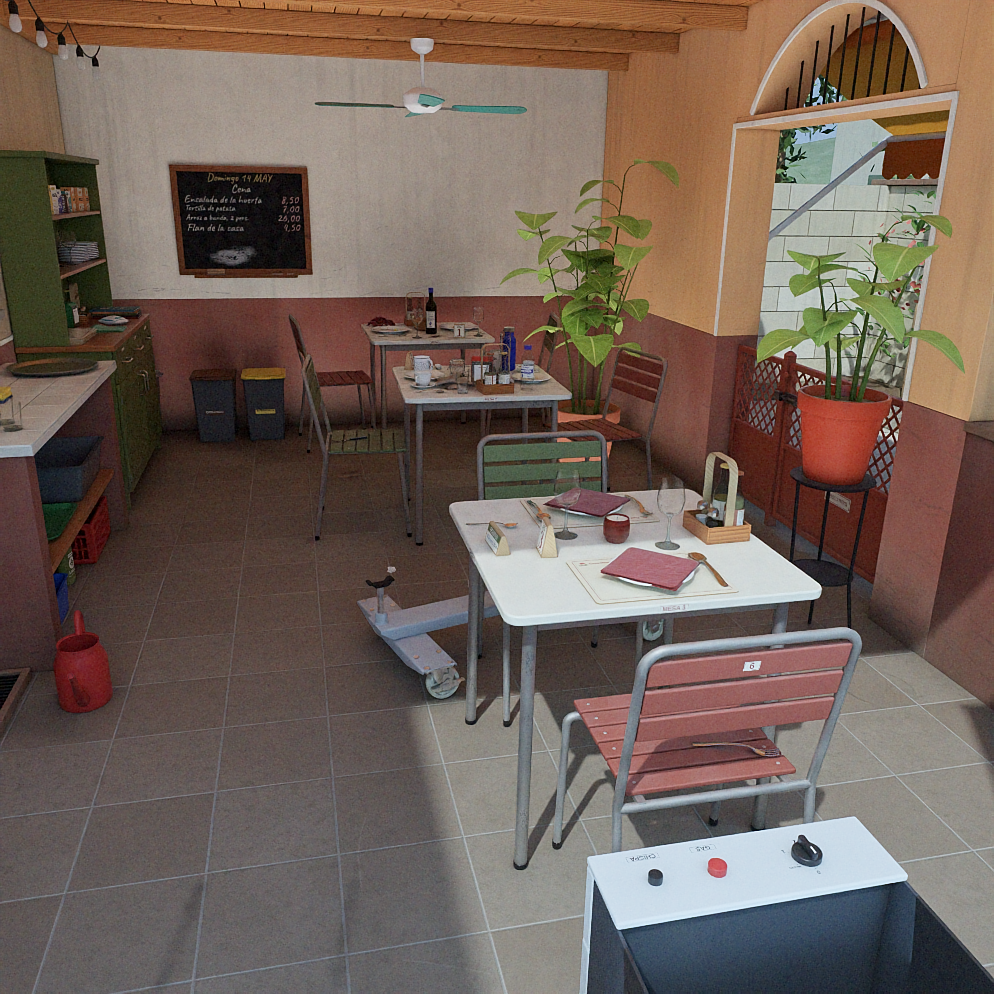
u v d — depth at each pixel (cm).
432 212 625.8
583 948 127.6
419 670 293.7
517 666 325.5
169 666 321.4
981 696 307.6
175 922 209.5
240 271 607.9
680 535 247.8
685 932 118.3
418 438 418.5
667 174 483.2
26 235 424.3
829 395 314.3
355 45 546.6
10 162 413.3
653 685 168.5
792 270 726.9
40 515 305.0
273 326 626.4
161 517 466.2
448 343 570.5
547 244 491.1
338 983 194.2
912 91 324.2
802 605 378.2
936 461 322.7
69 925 208.1
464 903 216.6
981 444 300.9
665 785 189.6
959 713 300.5
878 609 360.7
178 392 626.3
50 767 264.5
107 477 422.7
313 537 443.0
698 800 188.6
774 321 737.8
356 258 624.2
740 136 453.5
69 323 500.8
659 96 540.8
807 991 127.4
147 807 248.2
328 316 632.6
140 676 314.5
